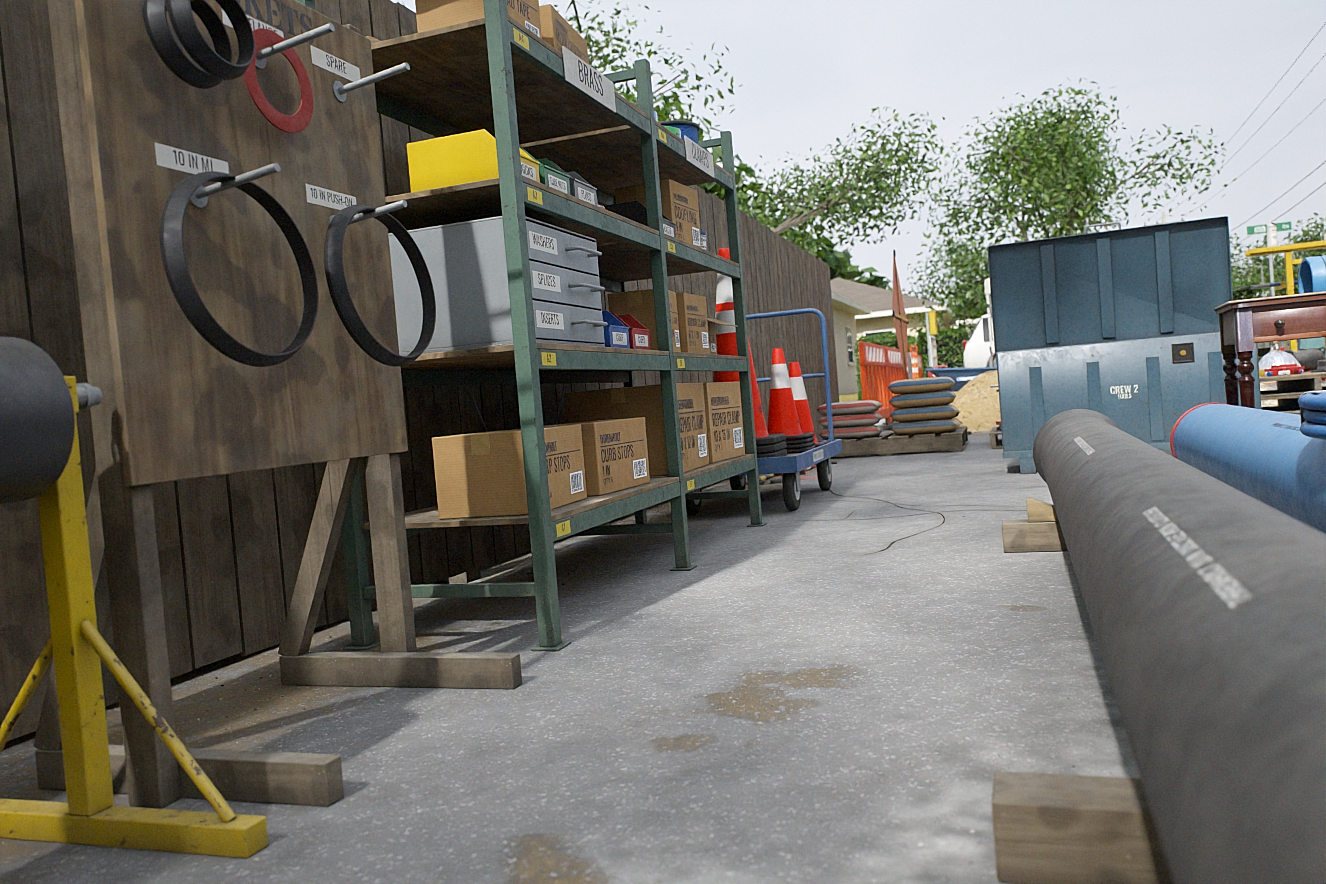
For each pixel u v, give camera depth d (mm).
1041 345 5896
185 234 1579
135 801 1500
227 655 2209
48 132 1883
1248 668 636
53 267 1873
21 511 1781
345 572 2443
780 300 7837
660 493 3004
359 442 1958
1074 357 5242
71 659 1362
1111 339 5771
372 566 2717
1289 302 3812
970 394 10495
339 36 1987
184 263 1441
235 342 1506
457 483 2402
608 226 2751
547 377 3519
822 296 9635
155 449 1496
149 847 1335
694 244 3674
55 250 1879
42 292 1848
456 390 3186
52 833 1392
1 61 1813
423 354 2370
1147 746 745
